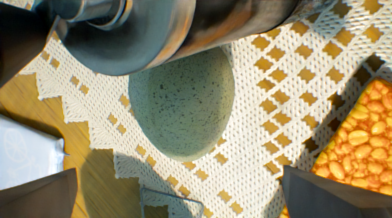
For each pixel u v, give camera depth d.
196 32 0.161
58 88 0.398
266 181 0.325
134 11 0.151
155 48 0.151
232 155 0.333
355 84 0.280
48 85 0.403
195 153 0.298
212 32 0.171
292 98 0.301
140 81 0.280
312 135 0.300
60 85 0.396
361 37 0.271
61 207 0.202
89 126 0.392
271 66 0.302
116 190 0.398
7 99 0.437
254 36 0.303
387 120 0.261
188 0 0.149
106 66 0.162
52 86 0.401
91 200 0.416
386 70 0.269
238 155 0.330
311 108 0.296
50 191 0.190
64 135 0.412
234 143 0.329
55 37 0.389
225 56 0.292
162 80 0.273
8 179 0.448
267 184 0.327
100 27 0.159
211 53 0.280
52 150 0.406
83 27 0.163
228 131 0.329
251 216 0.337
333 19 0.277
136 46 0.154
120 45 0.157
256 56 0.306
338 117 0.290
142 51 0.154
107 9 0.150
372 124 0.266
